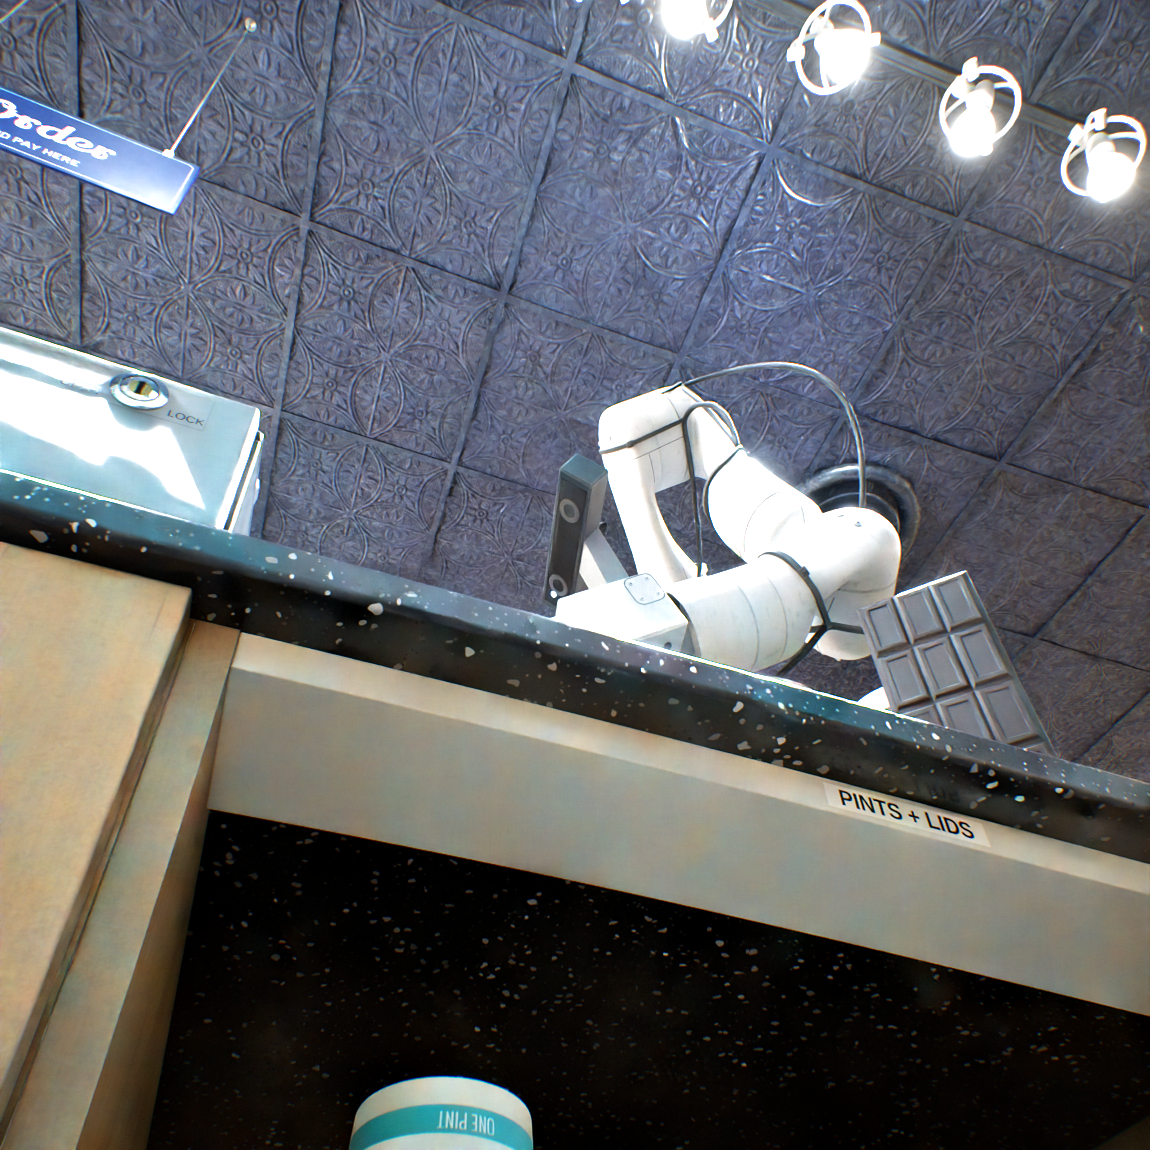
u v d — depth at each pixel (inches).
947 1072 25.68
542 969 22.60
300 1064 25.19
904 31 100.11
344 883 20.34
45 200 109.43
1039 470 133.02
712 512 34.04
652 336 119.63
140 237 111.88
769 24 99.36
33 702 12.92
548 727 16.74
